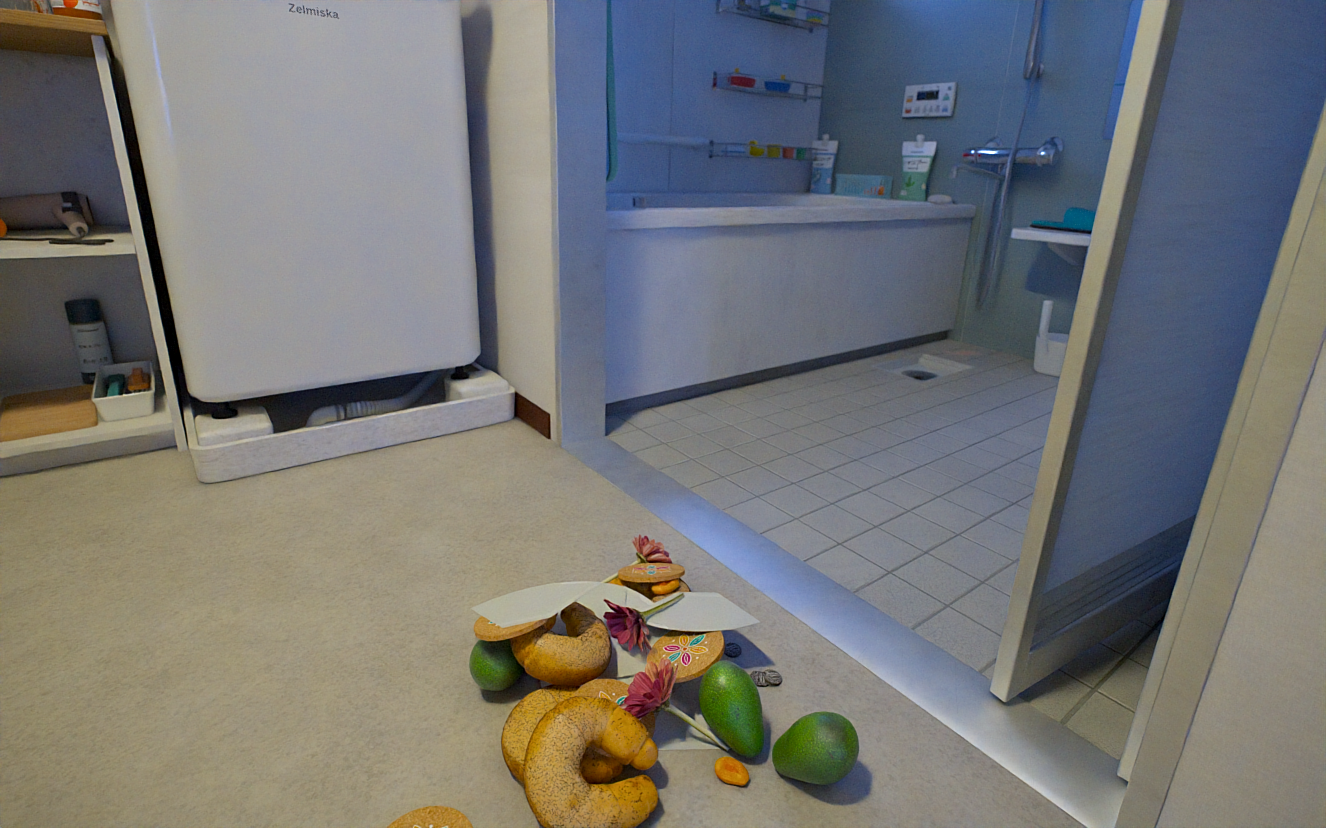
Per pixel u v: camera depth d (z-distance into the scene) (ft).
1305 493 1.575
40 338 4.943
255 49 3.758
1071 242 6.176
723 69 8.118
